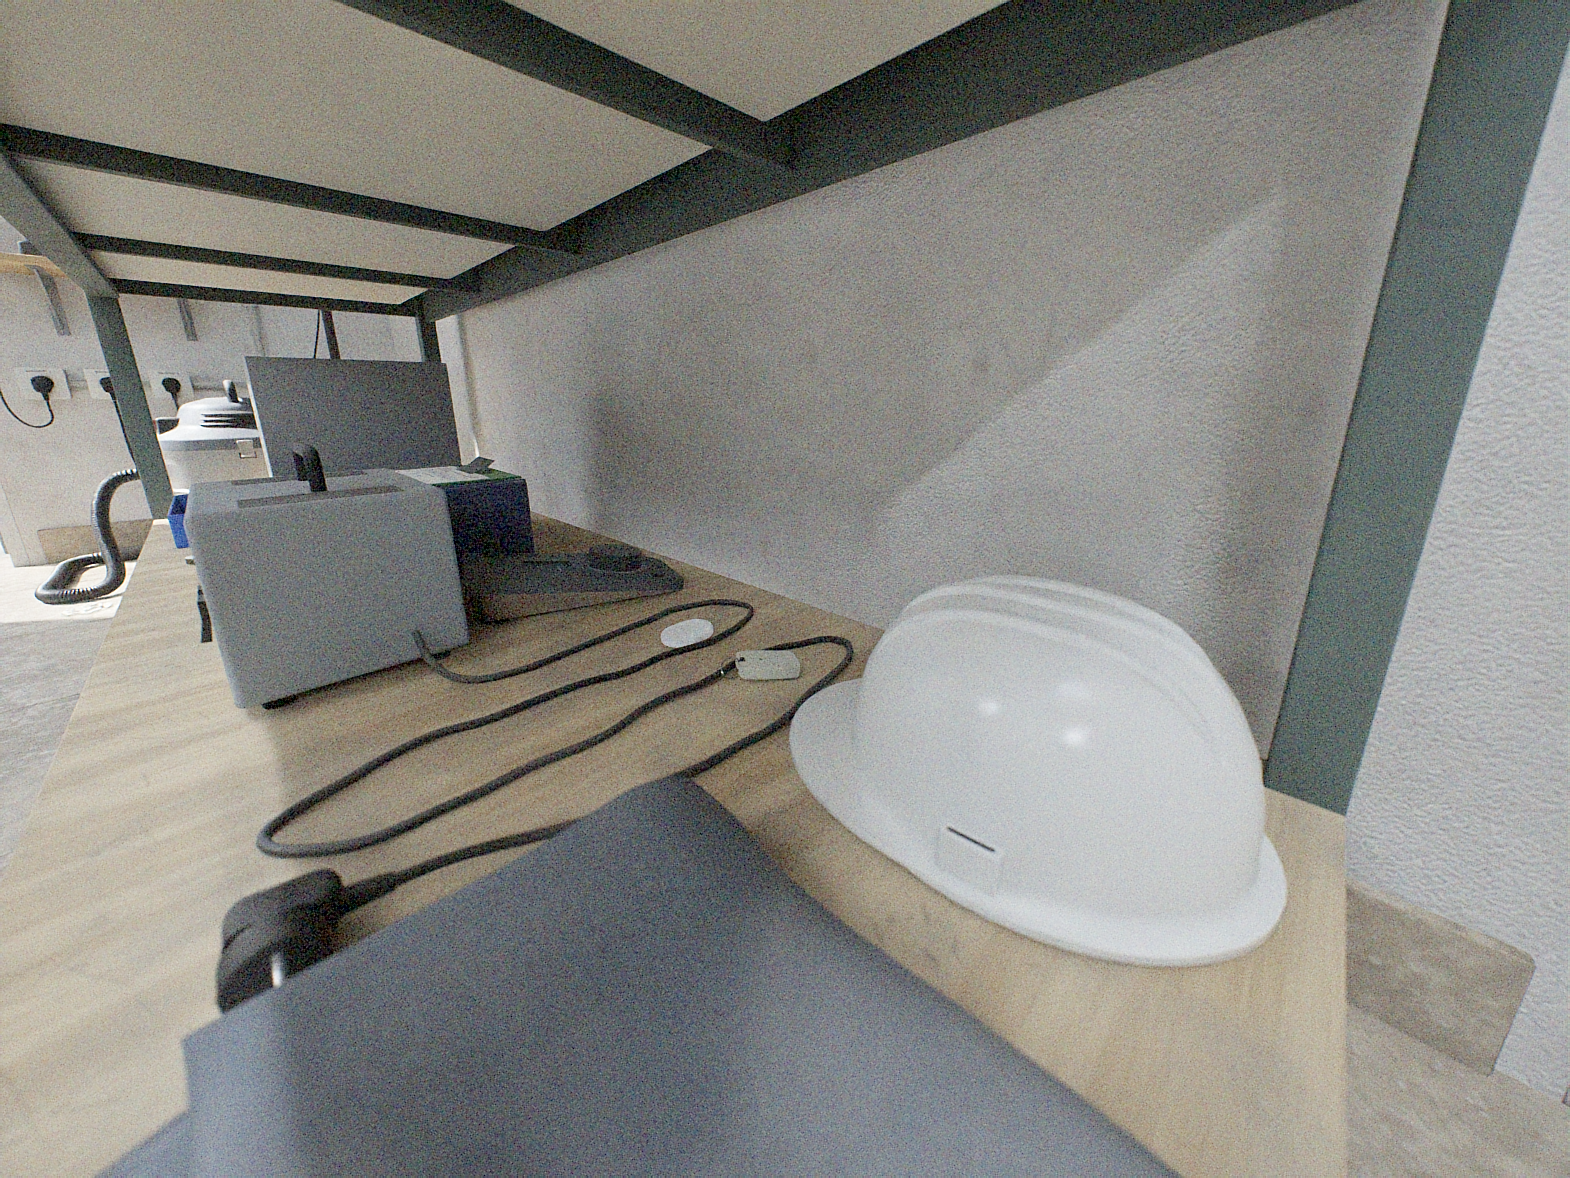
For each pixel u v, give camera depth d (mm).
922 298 570
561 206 703
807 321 680
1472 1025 375
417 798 358
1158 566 466
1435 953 381
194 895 289
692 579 784
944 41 431
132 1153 164
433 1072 178
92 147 528
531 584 633
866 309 619
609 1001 205
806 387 701
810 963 217
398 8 321
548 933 221
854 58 400
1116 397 465
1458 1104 361
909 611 365
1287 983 242
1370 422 300
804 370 698
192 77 417
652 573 718
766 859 272
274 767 389
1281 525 406
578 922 227
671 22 360
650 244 754
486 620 629
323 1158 156
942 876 287
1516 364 321
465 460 1731
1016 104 404
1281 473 401
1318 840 319
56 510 1590
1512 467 329
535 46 373
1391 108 336
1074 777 257
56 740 760
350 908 266
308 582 453
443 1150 161
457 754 402
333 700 476
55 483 1580
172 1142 166
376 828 333
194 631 620
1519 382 321
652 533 1027
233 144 526
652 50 388
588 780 374
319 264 997
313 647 463
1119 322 454
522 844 316
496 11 355
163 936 267
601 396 1066
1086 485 493
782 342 715
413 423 1046
